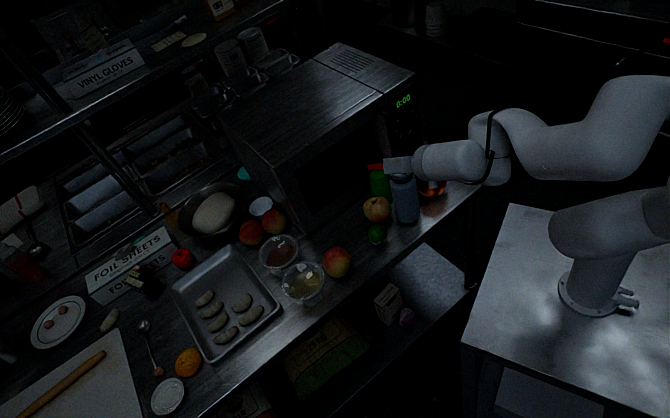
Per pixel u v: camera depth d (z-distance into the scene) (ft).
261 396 5.190
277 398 5.308
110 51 4.273
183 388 3.350
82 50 10.507
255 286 3.952
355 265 3.827
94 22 9.732
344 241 4.048
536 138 2.029
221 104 5.849
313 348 5.258
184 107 6.769
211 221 4.390
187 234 4.320
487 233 7.157
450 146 2.438
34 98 4.488
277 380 5.469
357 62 4.269
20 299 4.681
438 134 9.189
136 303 4.196
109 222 5.515
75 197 5.798
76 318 4.235
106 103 4.067
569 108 6.892
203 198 4.797
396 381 5.900
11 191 10.798
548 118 7.373
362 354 5.413
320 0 4.912
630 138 1.640
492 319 3.172
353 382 5.200
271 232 4.230
